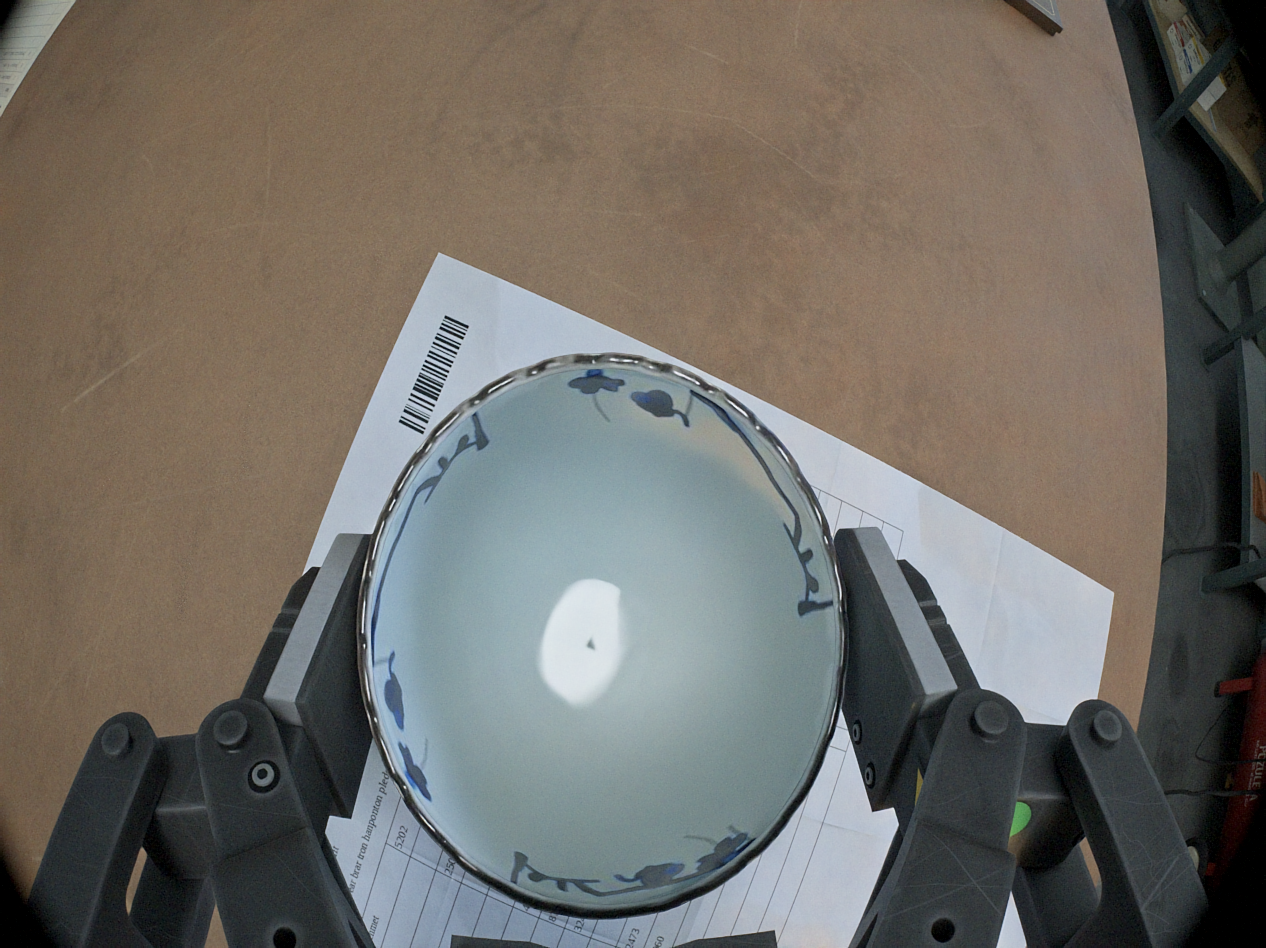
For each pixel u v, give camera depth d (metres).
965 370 0.229
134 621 0.176
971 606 0.205
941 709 0.076
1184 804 1.010
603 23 0.252
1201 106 1.380
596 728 0.138
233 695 0.176
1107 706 0.065
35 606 0.169
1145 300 0.256
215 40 0.238
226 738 0.063
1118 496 0.225
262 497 0.193
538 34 0.248
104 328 0.199
